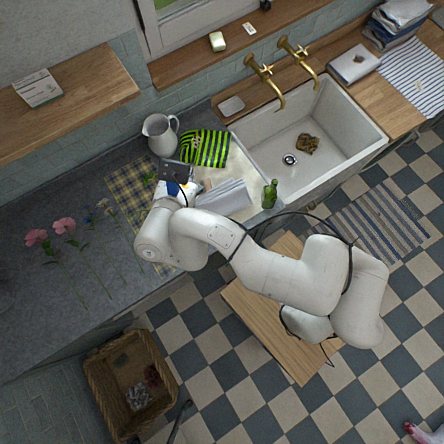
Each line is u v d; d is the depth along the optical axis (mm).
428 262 2044
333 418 1775
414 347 1886
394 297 1977
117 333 1930
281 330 1058
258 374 1849
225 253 477
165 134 1129
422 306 1959
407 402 1797
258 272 482
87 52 834
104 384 1703
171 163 600
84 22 780
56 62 825
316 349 1038
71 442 1349
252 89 1398
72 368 1663
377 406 1792
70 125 765
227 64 1213
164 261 567
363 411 1785
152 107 1180
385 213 2147
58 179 1198
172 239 521
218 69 1208
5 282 1110
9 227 1208
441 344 1890
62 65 821
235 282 1110
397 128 1326
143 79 1037
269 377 1843
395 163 2272
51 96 772
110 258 1165
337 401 1801
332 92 1458
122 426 1630
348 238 2095
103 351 1652
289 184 1593
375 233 2104
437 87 1385
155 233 544
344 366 1857
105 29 824
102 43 843
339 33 1445
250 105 1371
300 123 1706
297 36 1316
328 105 1534
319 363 1025
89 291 1128
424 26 1496
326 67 1432
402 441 1740
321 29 1373
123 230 1173
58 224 1143
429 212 2153
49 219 1216
